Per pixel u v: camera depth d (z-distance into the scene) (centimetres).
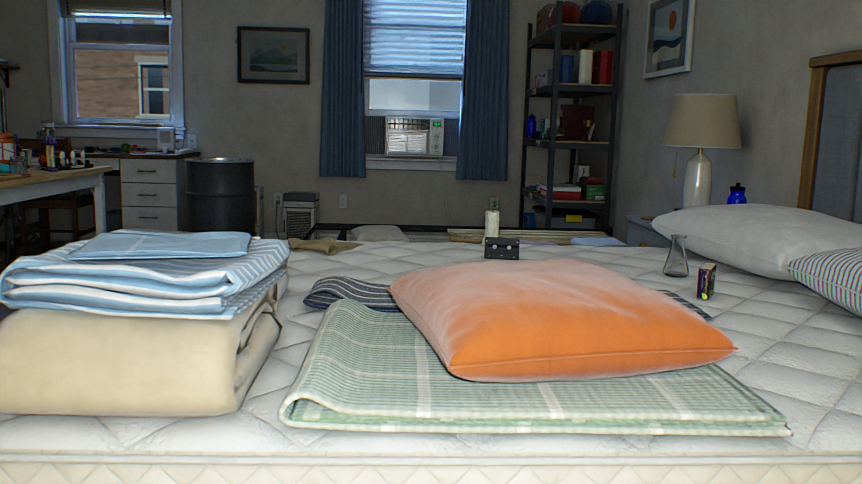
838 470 85.1
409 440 84.2
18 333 85.5
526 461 82.2
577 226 470.5
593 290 98.6
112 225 509.2
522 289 95.9
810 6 245.9
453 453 83.0
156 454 80.8
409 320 125.2
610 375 93.8
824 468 84.9
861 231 175.2
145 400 83.7
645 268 193.2
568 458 82.6
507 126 542.4
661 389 94.8
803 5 250.2
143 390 83.5
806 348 122.9
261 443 82.9
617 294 98.1
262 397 94.4
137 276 89.1
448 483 82.3
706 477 84.0
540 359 88.8
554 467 83.1
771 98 271.3
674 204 364.5
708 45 327.5
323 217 556.0
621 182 450.7
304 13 530.5
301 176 549.9
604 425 85.7
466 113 535.9
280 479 81.2
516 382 91.6
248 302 94.5
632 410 86.6
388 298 146.4
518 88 547.7
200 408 84.8
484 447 84.2
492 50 529.9
